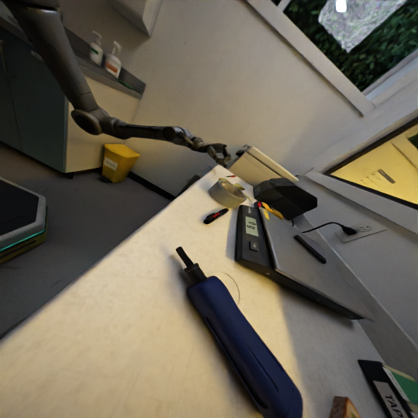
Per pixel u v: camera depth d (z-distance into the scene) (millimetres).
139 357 103
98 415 79
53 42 344
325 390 159
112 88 867
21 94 753
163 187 1618
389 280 342
